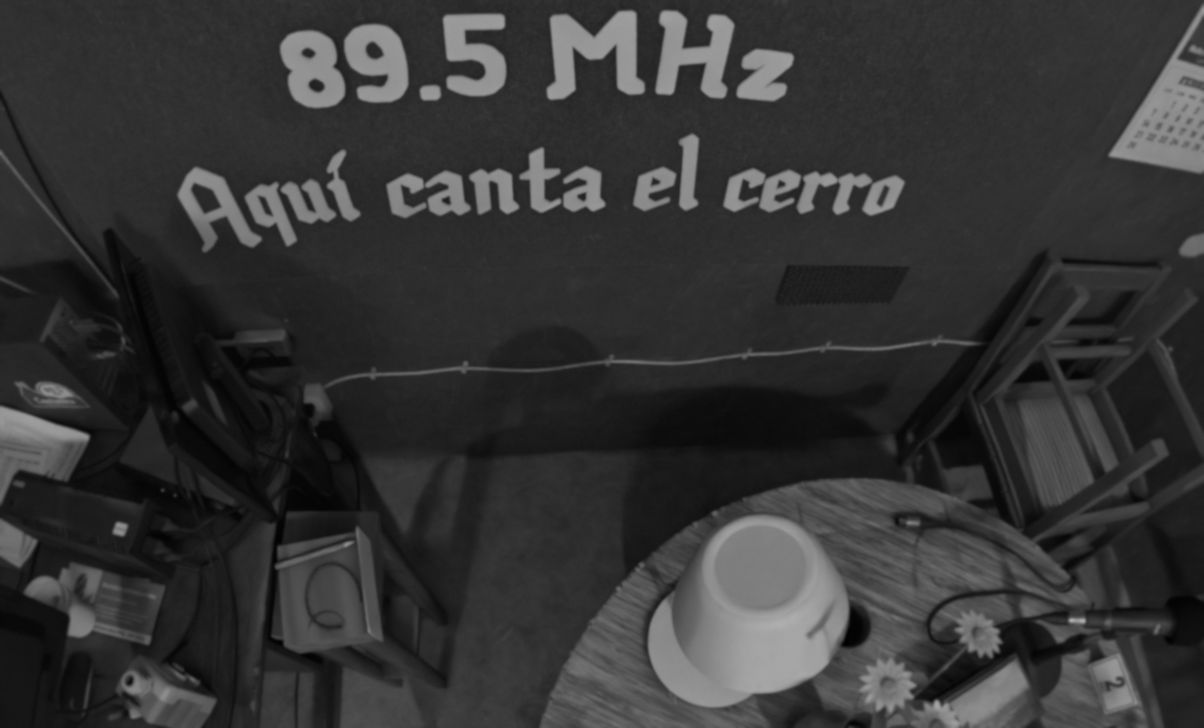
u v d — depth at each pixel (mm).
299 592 878
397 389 1569
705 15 794
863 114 936
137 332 727
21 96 747
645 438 1866
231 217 1017
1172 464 1531
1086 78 853
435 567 1701
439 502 1802
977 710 768
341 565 901
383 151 949
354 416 1666
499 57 827
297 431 1206
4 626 615
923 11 780
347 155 947
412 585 1263
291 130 894
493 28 789
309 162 949
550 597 1673
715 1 777
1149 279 1257
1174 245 1237
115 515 829
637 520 1800
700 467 1894
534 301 1324
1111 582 1705
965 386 1556
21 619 650
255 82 815
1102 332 1405
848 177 1040
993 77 867
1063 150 985
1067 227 1190
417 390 1578
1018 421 1474
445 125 921
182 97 814
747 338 1479
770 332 1464
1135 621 661
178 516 973
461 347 1440
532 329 1402
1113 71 836
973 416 1534
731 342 1489
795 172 1037
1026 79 865
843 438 1962
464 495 1818
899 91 897
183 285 1154
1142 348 1325
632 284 1298
